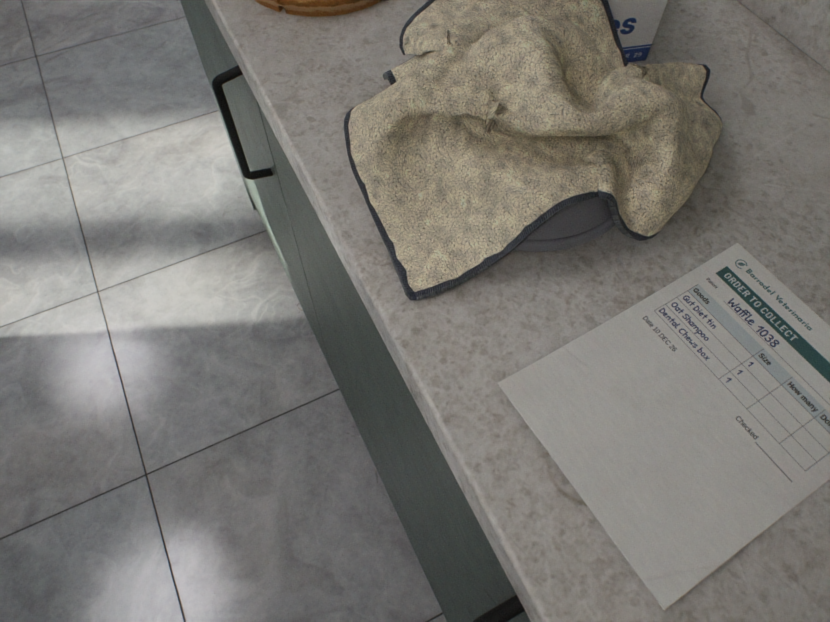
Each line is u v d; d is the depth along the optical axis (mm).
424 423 482
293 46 555
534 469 353
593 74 422
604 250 437
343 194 462
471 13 441
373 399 746
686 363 388
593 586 321
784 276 426
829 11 520
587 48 415
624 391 377
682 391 378
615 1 491
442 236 423
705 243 441
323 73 535
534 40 387
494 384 381
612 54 504
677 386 380
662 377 383
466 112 388
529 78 384
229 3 588
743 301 411
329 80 530
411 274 419
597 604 317
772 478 350
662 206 411
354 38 561
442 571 781
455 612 831
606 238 442
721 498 343
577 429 362
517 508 342
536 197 389
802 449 359
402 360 396
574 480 345
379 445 909
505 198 396
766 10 572
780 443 361
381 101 402
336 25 571
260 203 1264
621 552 326
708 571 322
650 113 384
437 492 559
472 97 387
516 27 392
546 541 333
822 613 315
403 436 625
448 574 733
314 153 484
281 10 583
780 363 387
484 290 418
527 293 417
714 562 325
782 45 562
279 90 523
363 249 435
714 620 313
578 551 330
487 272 426
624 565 327
